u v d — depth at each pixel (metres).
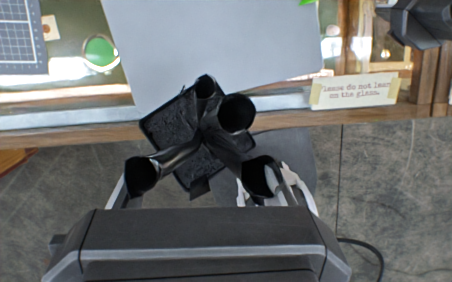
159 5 0.388
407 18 0.271
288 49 0.410
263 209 0.129
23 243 1.582
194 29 0.399
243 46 0.407
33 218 1.536
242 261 0.109
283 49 0.410
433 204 1.574
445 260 1.693
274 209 0.130
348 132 1.432
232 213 0.127
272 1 0.390
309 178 1.315
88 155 1.434
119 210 0.127
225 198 1.336
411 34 0.278
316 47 0.410
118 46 0.403
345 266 0.119
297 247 0.113
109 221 0.121
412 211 1.583
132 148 1.429
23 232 1.561
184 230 0.118
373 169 1.498
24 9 0.386
